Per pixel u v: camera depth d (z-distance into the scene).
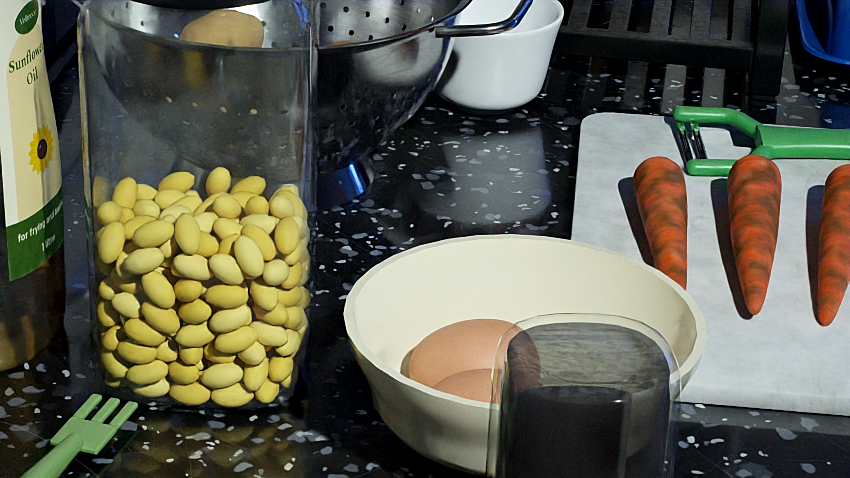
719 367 0.895
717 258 0.990
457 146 1.123
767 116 1.177
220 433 0.849
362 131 0.995
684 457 0.846
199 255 0.833
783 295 0.958
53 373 0.888
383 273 0.857
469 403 0.761
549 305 0.888
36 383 0.880
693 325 0.827
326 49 0.941
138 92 0.984
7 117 0.838
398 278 0.866
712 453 0.850
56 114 1.142
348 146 1.003
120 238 0.839
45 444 0.837
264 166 1.005
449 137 1.133
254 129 0.973
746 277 0.945
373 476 0.825
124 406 0.852
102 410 0.848
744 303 0.949
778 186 1.020
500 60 1.128
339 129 0.984
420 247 0.875
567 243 0.884
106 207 0.849
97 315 0.860
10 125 0.840
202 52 0.947
